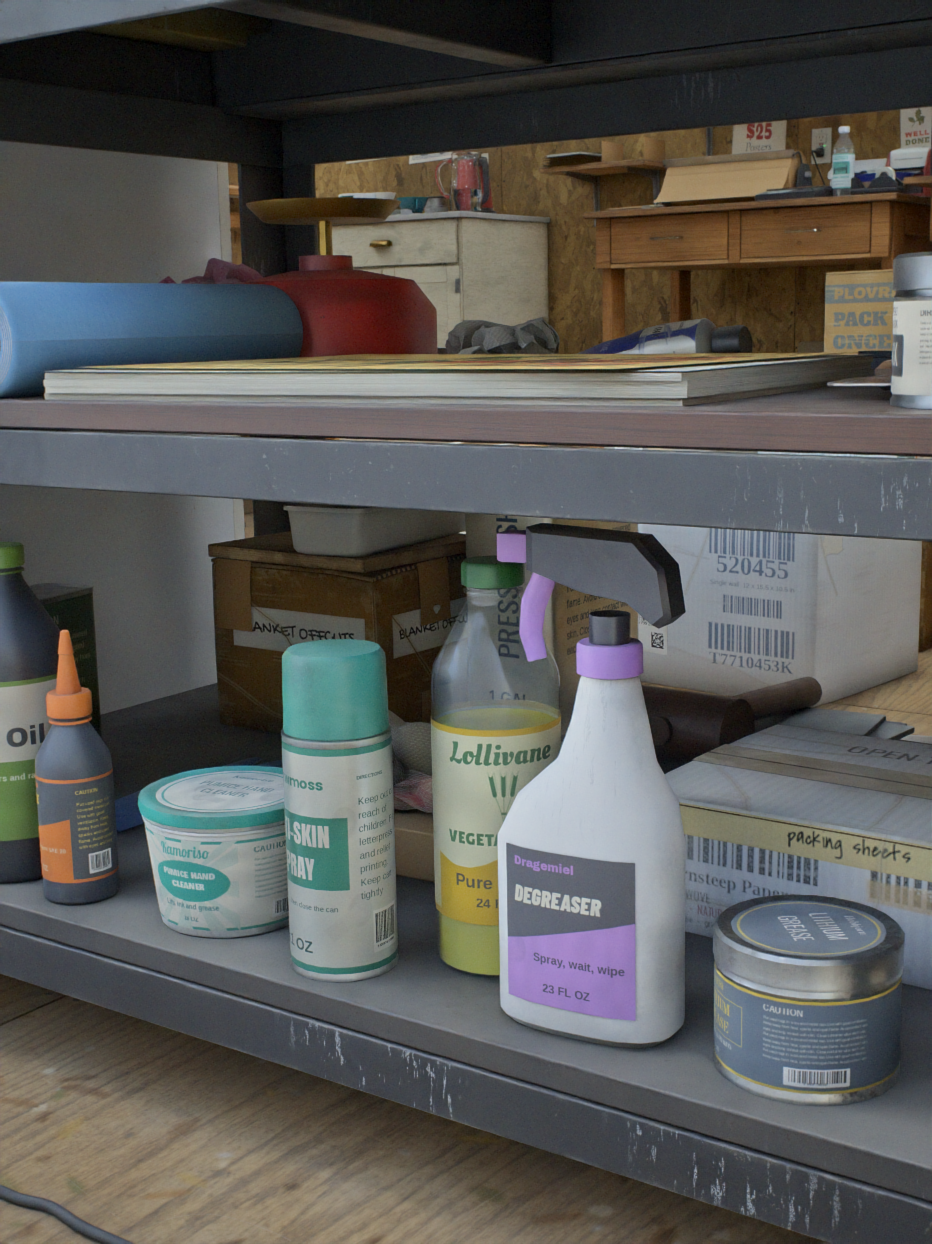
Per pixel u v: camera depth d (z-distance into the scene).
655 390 0.782
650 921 0.844
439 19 1.322
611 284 5.307
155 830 1.026
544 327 1.239
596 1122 0.839
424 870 1.122
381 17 1.261
